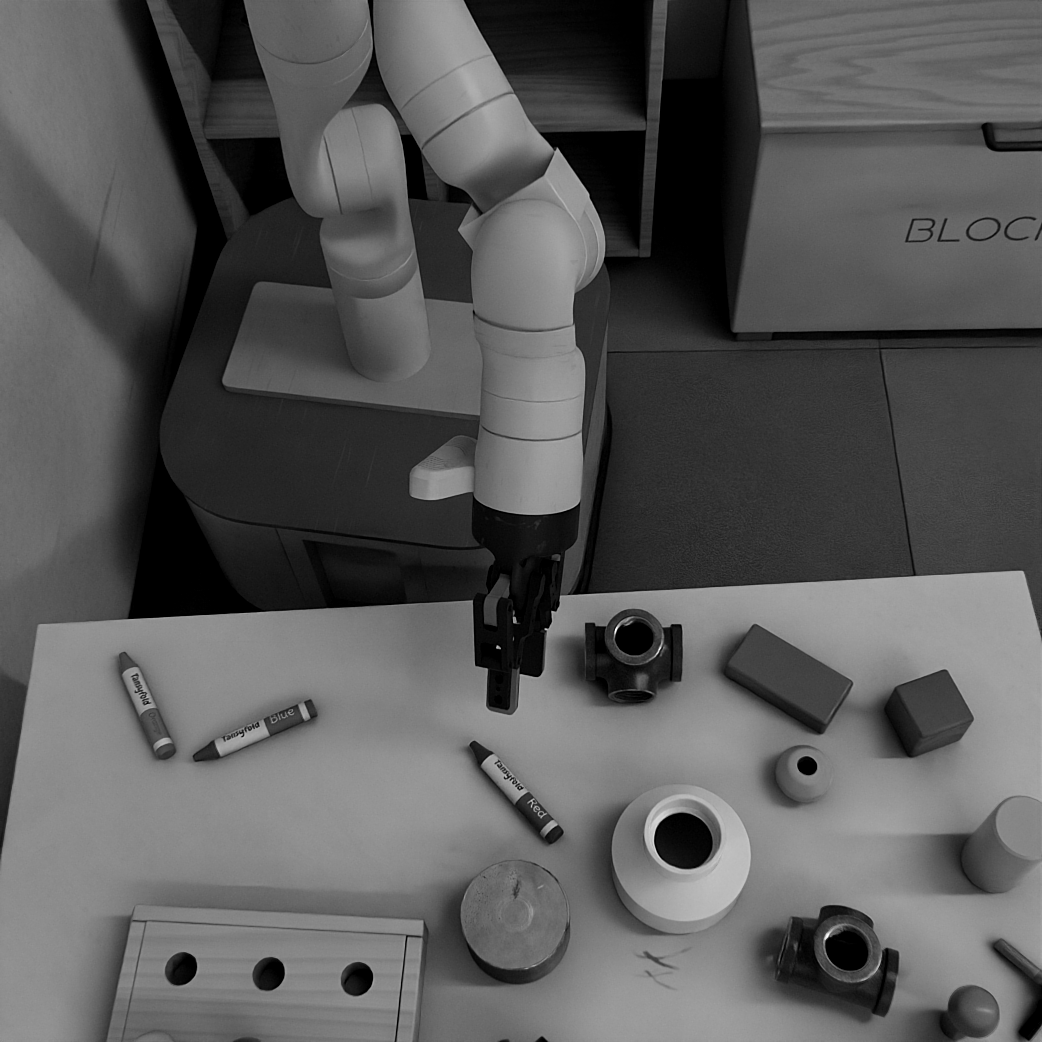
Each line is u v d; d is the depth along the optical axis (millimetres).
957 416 1771
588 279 869
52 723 1057
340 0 960
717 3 1858
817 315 1781
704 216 1965
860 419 1774
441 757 1031
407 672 1069
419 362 1448
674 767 1021
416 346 1422
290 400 1455
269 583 1511
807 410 1785
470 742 1037
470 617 1091
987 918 956
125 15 1565
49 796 1026
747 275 1712
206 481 1406
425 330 1428
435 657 1074
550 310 829
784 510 1708
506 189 872
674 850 989
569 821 1002
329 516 1379
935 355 1823
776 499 1716
